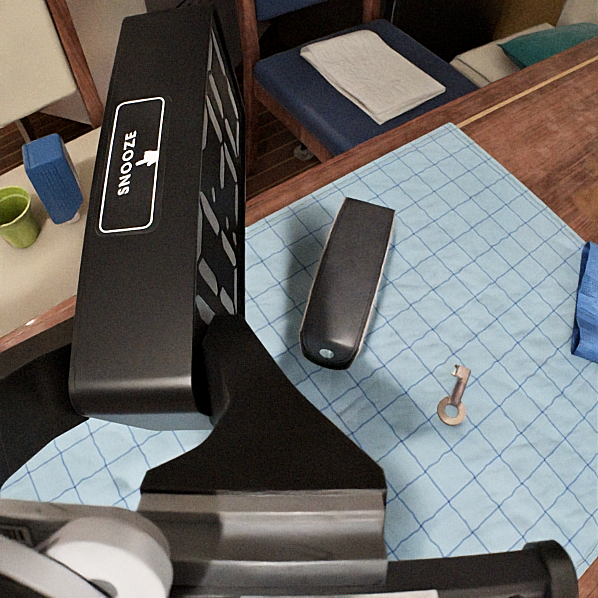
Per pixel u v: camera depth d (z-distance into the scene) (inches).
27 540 2.18
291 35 72.03
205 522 2.90
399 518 14.97
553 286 19.74
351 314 15.89
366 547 2.70
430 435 16.41
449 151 23.59
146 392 4.88
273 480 3.12
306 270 19.65
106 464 15.46
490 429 16.55
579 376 17.66
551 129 25.12
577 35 44.26
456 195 22.08
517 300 19.30
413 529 14.80
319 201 21.52
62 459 15.43
